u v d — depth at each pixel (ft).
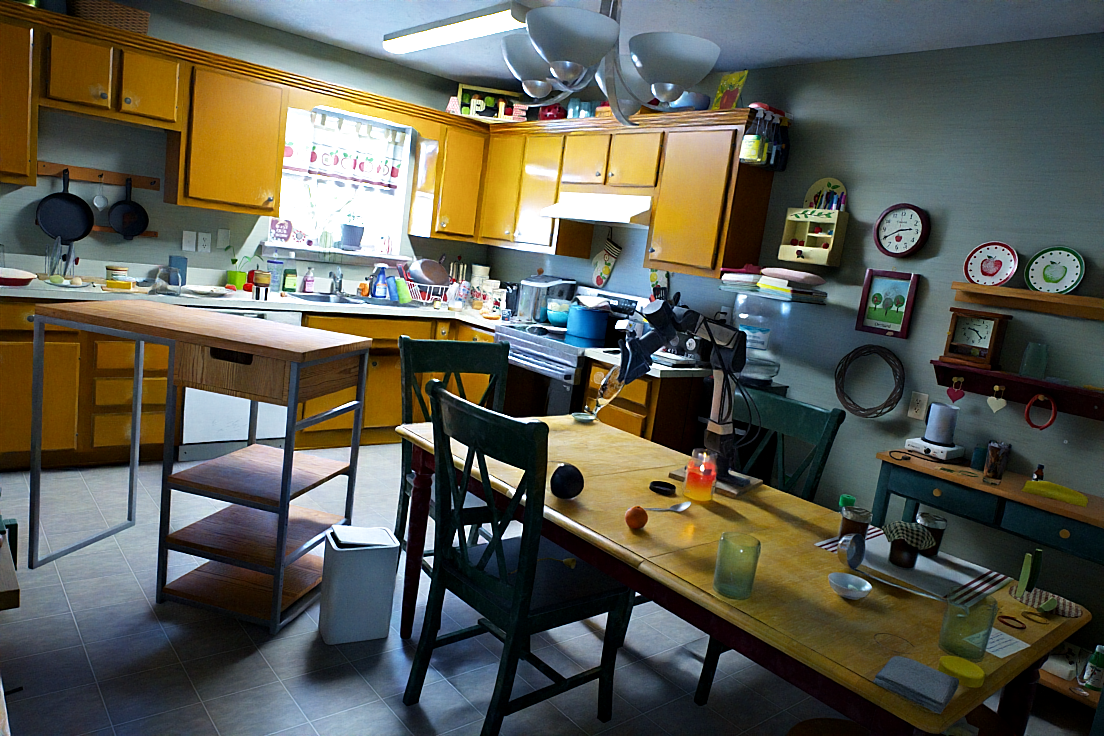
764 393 9.403
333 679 7.706
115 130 13.333
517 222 16.368
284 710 7.123
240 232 15.053
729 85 12.661
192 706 7.000
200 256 14.669
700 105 13.047
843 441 11.697
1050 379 9.291
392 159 16.768
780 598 5.168
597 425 9.614
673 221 12.930
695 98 12.975
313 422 8.413
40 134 12.657
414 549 8.427
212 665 7.662
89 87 12.079
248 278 15.015
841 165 11.717
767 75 12.729
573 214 14.235
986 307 10.133
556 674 7.169
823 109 11.947
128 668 7.427
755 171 12.295
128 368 12.375
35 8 11.358
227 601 8.531
